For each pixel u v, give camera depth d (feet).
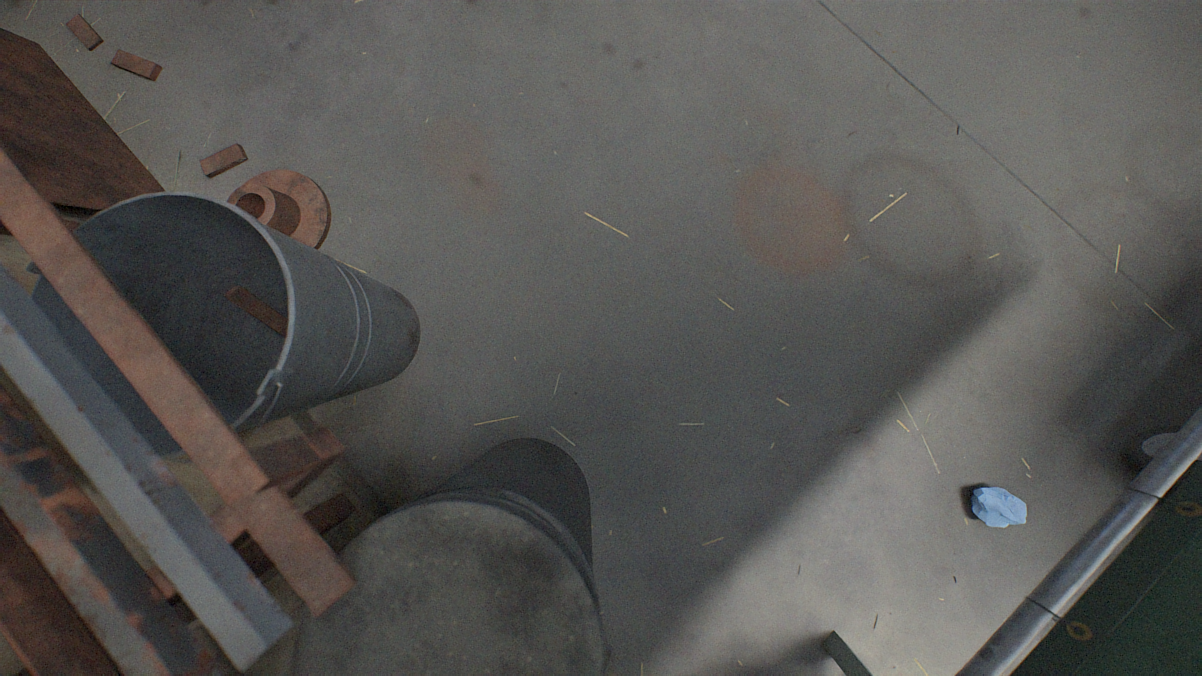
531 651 1.183
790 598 2.329
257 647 0.879
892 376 2.459
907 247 2.545
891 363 2.468
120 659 0.879
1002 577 2.331
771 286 2.526
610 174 2.615
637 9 2.739
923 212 2.568
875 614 2.315
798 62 2.687
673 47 2.706
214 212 1.486
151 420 1.475
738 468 2.409
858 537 2.361
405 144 2.649
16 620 0.886
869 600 2.324
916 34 2.701
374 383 2.205
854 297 2.514
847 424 2.431
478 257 2.562
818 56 2.690
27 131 2.172
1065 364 2.458
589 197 2.599
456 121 2.663
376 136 2.657
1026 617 1.385
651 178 2.609
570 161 2.626
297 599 1.613
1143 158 2.594
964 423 2.426
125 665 0.878
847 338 2.487
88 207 2.112
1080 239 2.541
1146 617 1.205
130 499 0.915
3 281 1.025
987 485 2.386
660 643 2.309
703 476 2.406
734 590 2.336
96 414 0.963
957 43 2.691
